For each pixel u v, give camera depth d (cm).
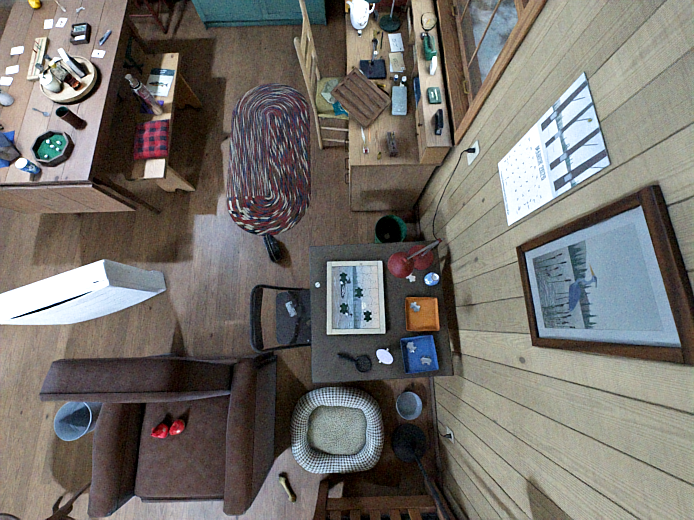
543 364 88.3
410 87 182.6
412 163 169.6
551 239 81.4
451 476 172.0
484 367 127.2
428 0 177.8
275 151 257.5
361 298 154.5
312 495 194.7
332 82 221.5
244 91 273.9
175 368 114.5
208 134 262.8
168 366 113.6
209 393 139.1
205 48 286.7
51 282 169.9
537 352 91.0
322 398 194.8
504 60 102.5
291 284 229.4
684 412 51.0
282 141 259.9
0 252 236.8
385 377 146.2
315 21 290.6
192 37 290.3
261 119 265.6
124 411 156.4
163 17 296.9
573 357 76.3
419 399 203.9
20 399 209.7
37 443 202.8
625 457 62.1
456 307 158.5
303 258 234.4
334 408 201.8
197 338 219.7
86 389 110.0
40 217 244.1
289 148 258.2
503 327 110.8
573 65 73.8
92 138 175.9
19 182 169.4
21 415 207.1
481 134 124.7
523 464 99.5
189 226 241.5
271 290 228.3
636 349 57.7
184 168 254.6
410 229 240.0
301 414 191.9
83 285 170.0
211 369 140.5
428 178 190.8
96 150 175.5
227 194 247.7
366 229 240.2
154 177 202.7
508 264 106.7
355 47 190.4
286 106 268.9
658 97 53.9
